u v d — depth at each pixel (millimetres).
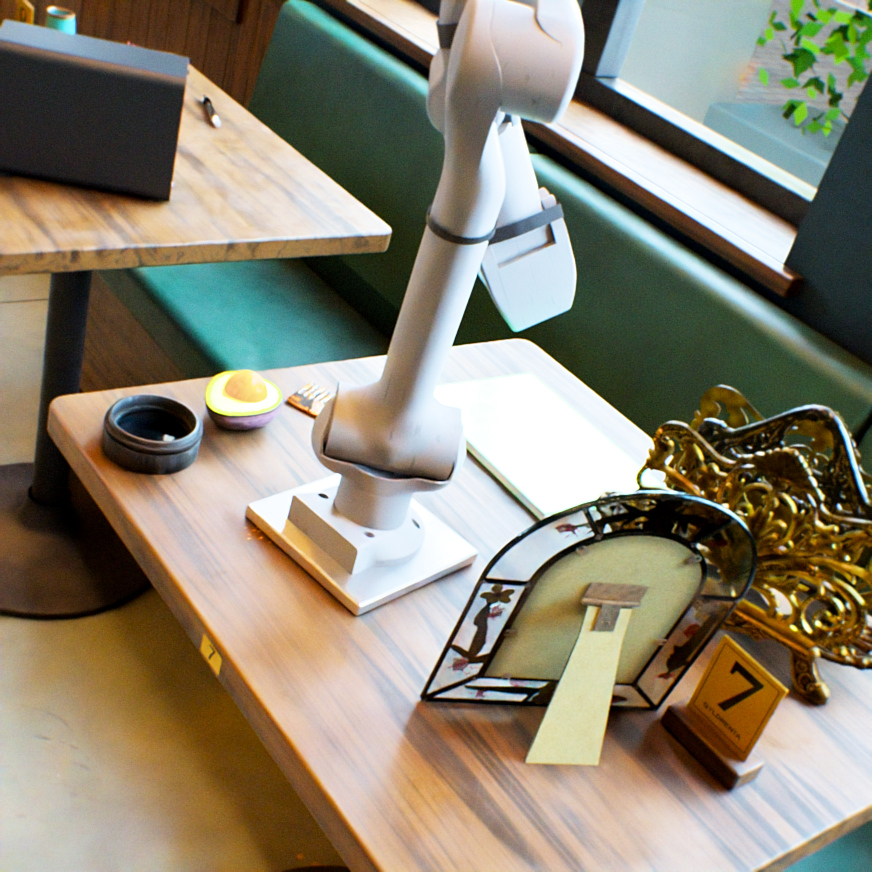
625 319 1651
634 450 1324
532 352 1462
